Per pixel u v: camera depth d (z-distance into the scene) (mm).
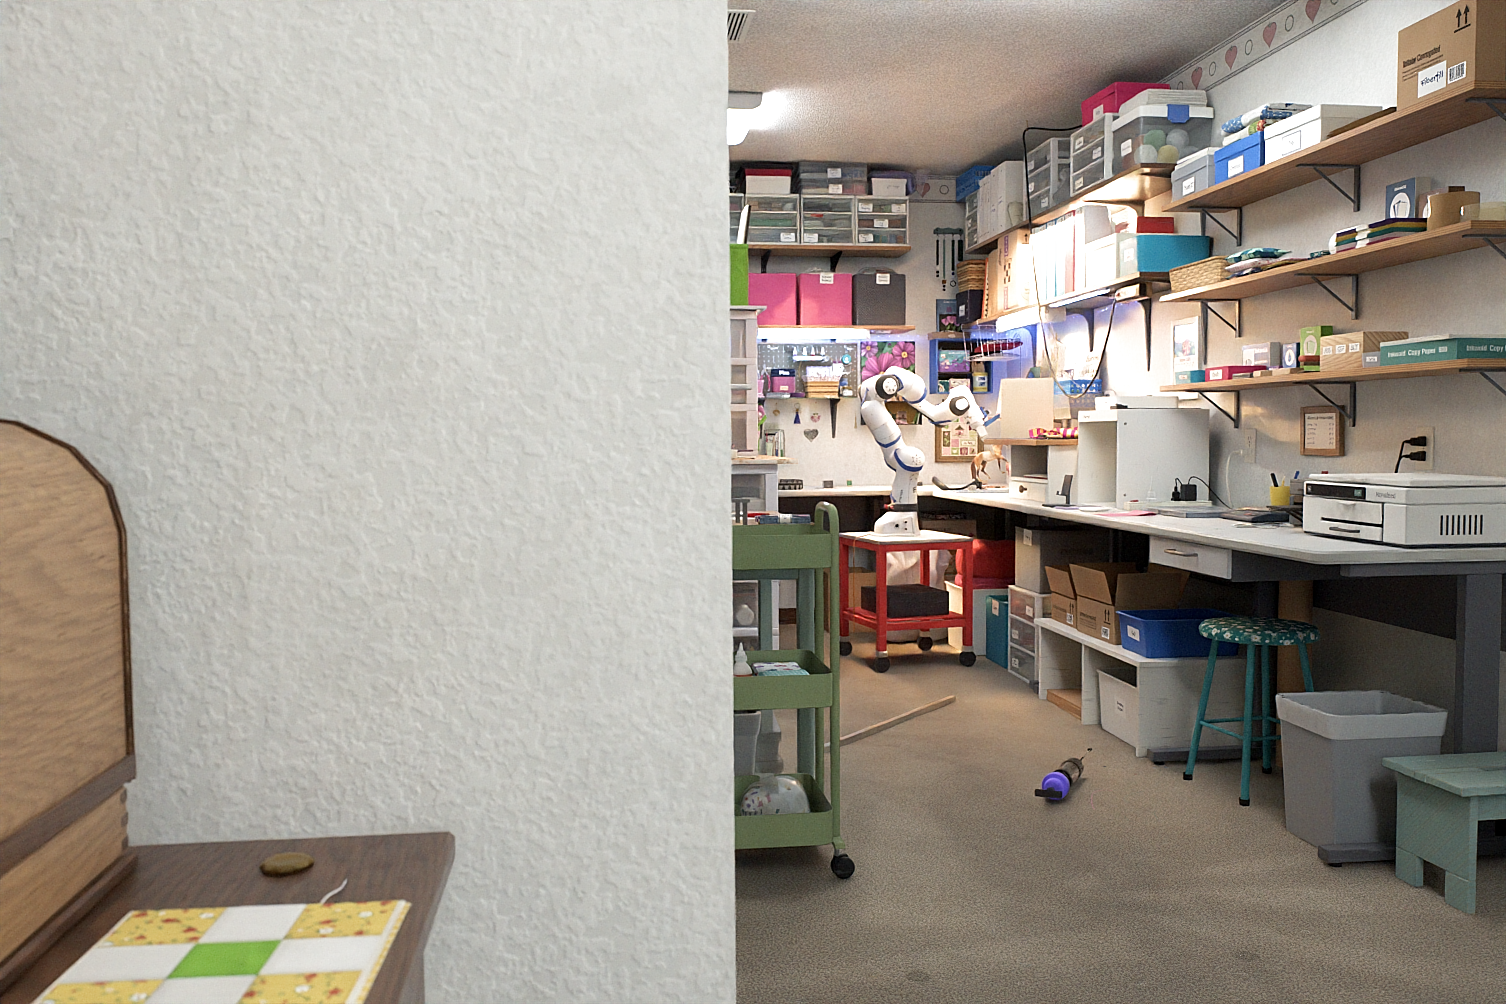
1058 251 5215
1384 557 2837
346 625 892
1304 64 3906
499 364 895
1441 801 2673
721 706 929
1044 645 4728
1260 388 4191
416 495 893
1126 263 4553
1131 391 5195
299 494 883
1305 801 3060
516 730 911
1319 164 3610
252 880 794
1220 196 4096
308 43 867
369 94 873
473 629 903
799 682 2775
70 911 715
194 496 874
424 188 882
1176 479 4370
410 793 904
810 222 6324
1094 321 5567
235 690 885
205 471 874
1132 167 4475
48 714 702
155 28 854
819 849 3042
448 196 884
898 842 3090
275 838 894
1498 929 2525
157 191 860
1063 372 5920
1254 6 4049
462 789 908
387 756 900
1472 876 2600
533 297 895
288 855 825
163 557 873
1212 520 3829
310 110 869
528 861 917
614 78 894
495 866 914
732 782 933
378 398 886
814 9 4047
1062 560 4978
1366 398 3618
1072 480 4849
